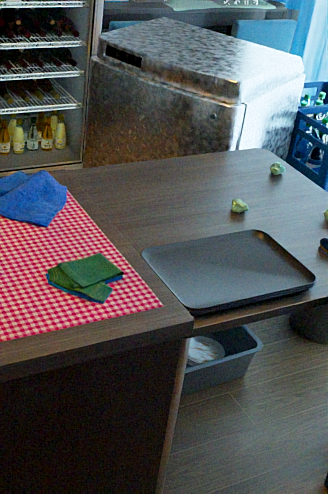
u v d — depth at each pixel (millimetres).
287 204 2487
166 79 2972
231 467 2455
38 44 3909
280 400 2761
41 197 2006
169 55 3013
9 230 1894
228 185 2558
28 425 1616
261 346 2782
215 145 2954
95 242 1893
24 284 1702
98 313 1641
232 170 2666
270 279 2045
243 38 4014
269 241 2211
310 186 2627
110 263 1781
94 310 1648
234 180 2597
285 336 3099
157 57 2972
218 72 2899
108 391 1682
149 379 1727
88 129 3309
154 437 1851
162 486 2225
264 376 2866
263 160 2773
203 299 1926
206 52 3107
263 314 1950
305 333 3095
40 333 1560
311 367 2946
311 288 2065
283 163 2770
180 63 2940
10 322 1578
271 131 3224
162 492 2248
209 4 4054
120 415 1745
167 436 2107
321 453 2556
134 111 3087
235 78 2860
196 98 2903
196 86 2915
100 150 3296
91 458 1777
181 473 2409
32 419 1612
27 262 1780
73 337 1561
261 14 4186
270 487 2402
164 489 2346
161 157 3097
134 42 3110
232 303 1909
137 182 2497
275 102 3134
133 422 1781
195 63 2962
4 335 1540
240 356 2718
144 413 1783
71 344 1541
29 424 1616
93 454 1773
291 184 2623
